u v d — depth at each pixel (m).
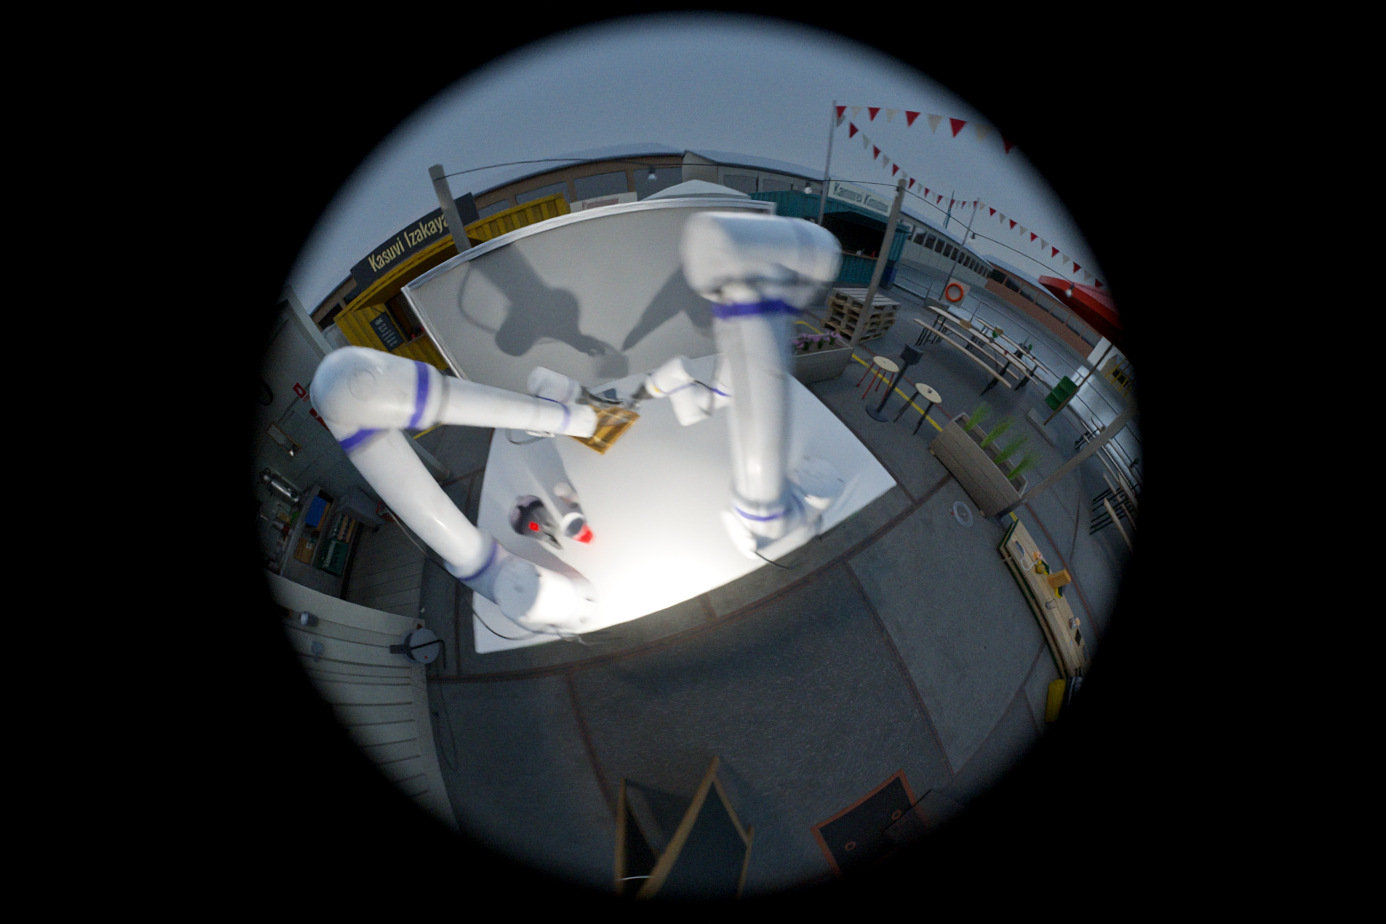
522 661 1.090
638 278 1.030
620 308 1.117
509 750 0.694
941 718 0.652
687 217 0.863
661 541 0.823
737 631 1.247
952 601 1.116
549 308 0.963
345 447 0.180
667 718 0.944
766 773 0.701
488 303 0.801
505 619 0.633
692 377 0.793
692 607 1.350
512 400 0.439
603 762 0.750
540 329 1.018
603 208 0.697
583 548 0.810
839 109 1.390
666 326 1.297
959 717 0.604
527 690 0.977
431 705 0.729
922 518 1.554
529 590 0.465
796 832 0.407
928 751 0.540
